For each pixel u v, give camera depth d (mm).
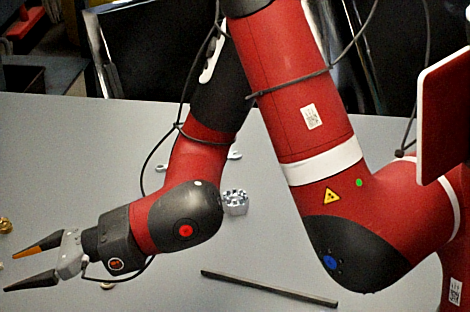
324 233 1557
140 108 2700
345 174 1537
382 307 2017
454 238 1670
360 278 1567
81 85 4428
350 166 1551
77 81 4460
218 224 1741
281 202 2321
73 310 2066
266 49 1517
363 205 1546
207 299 2068
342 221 1543
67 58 4228
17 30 4628
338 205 1539
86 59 4210
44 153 2550
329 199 1539
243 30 1528
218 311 2037
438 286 2057
